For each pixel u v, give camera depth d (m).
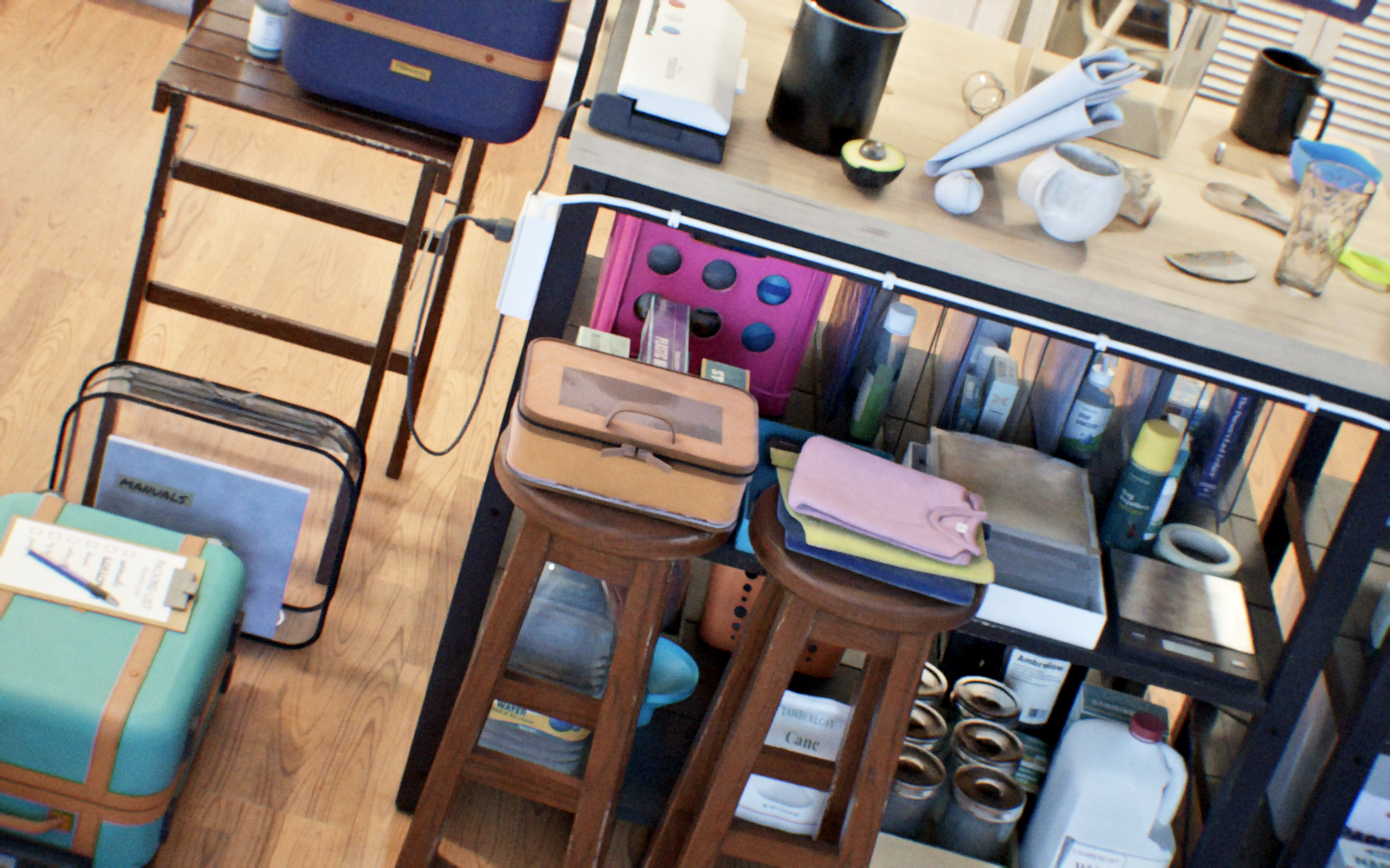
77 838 3.122
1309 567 3.613
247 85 3.605
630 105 2.993
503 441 2.967
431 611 3.815
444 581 3.890
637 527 2.885
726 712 3.173
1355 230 3.397
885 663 3.130
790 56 3.117
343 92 3.583
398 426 4.058
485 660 3.004
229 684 3.456
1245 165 3.492
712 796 3.039
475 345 4.525
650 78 3.012
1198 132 3.551
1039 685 3.711
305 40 3.554
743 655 3.132
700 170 3.011
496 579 3.756
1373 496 3.134
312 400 4.226
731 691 3.158
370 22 3.535
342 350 4.024
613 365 2.995
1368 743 3.263
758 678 2.983
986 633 3.249
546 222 3.043
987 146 3.115
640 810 3.393
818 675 3.761
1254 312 3.081
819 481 2.967
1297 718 3.267
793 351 3.508
